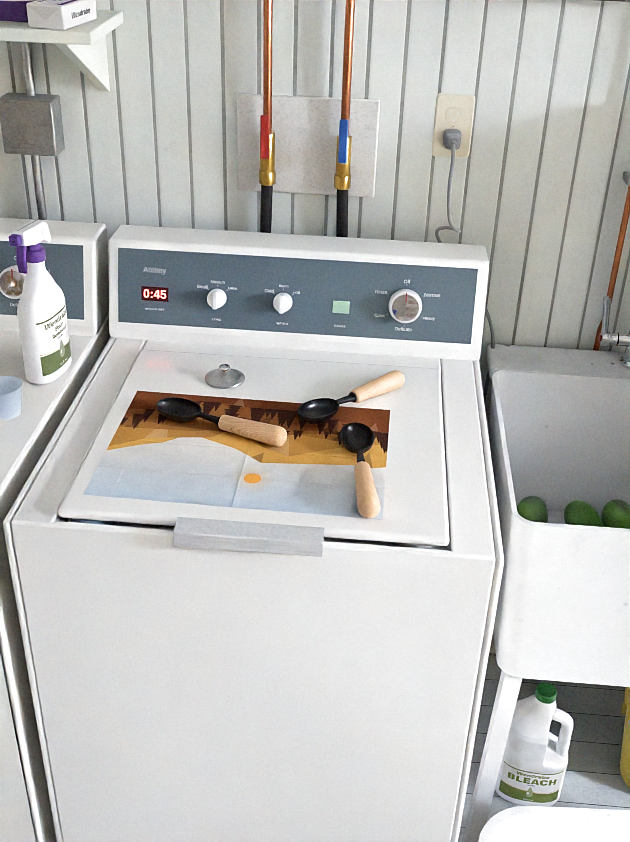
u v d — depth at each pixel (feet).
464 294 5.755
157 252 5.816
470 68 5.686
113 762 5.207
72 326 5.981
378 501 4.410
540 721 6.391
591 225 6.106
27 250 5.198
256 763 5.118
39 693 4.981
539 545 4.884
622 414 6.237
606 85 5.673
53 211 6.349
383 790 5.146
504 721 5.690
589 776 6.976
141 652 4.770
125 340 5.970
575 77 5.665
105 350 5.860
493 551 4.343
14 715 5.082
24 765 5.279
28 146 5.963
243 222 6.282
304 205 6.191
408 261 5.731
